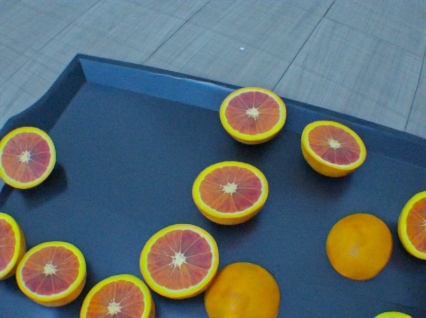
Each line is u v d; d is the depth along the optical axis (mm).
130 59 571
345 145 425
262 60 565
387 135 448
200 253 356
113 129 481
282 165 450
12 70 571
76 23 630
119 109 499
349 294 366
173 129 479
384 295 363
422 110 514
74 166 452
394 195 426
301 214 416
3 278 348
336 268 379
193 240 365
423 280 368
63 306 360
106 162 455
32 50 595
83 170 449
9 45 609
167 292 337
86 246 397
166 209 421
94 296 345
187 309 362
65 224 411
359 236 365
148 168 449
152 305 324
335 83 540
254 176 405
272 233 405
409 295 361
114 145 468
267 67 557
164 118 489
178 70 555
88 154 461
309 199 426
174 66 560
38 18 648
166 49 581
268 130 436
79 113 497
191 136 473
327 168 406
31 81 554
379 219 386
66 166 452
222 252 394
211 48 580
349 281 373
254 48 580
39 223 411
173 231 374
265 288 344
